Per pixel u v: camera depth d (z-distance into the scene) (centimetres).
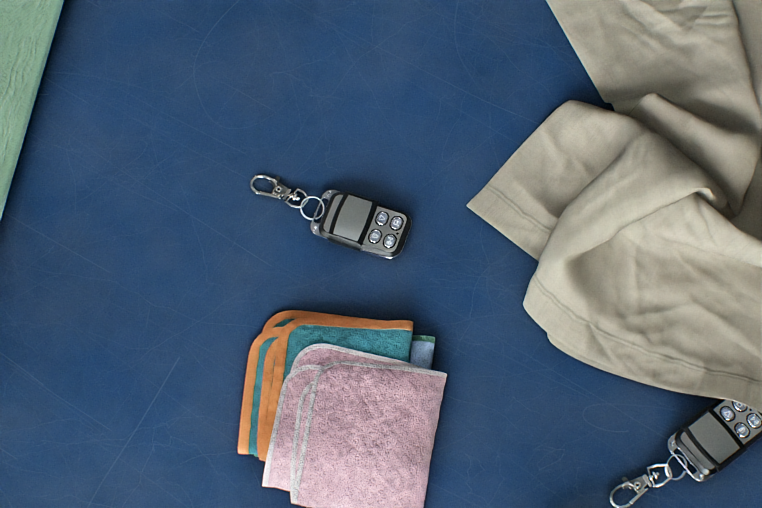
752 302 111.3
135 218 113.9
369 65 118.2
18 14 118.7
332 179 114.9
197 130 116.5
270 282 112.2
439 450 108.1
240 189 114.7
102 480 107.0
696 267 112.3
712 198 110.2
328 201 113.6
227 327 111.0
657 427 108.3
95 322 111.0
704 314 111.0
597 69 118.1
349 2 120.2
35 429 108.2
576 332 110.4
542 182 114.7
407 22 119.5
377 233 112.2
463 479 107.3
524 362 110.2
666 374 109.3
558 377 109.8
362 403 106.8
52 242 113.3
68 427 108.3
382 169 115.2
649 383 109.2
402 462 105.8
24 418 108.4
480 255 112.9
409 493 105.7
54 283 112.1
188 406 109.0
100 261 112.7
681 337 110.4
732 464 107.3
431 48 118.7
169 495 106.8
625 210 109.4
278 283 112.1
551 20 119.7
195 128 116.6
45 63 117.6
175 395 109.2
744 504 106.3
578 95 117.5
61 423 108.4
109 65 118.8
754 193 114.4
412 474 105.9
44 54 117.5
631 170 110.0
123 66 118.7
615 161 111.0
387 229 112.4
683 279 112.0
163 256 112.8
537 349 110.5
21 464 107.3
